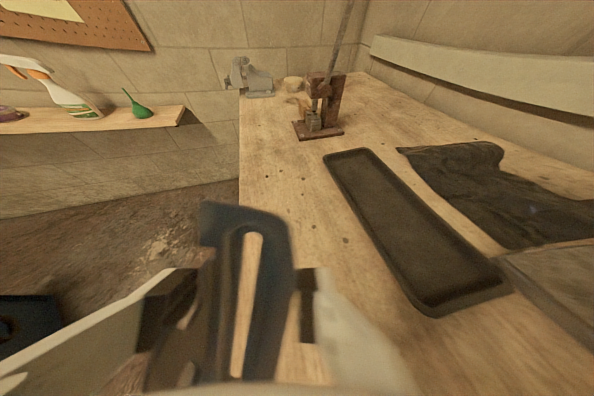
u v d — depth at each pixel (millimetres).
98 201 1363
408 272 256
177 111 950
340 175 395
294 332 212
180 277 76
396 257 269
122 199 1384
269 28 870
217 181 1517
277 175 397
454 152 407
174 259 1067
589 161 416
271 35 890
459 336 219
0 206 1232
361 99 720
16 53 793
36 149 1037
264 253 83
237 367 197
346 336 52
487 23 513
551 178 400
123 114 904
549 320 239
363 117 606
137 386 777
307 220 314
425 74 670
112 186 1297
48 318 920
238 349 204
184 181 1423
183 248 1110
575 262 260
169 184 1407
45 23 735
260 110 641
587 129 412
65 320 924
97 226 1234
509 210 336
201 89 979
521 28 466
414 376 197
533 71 426
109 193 1334
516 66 445
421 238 292
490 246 292
